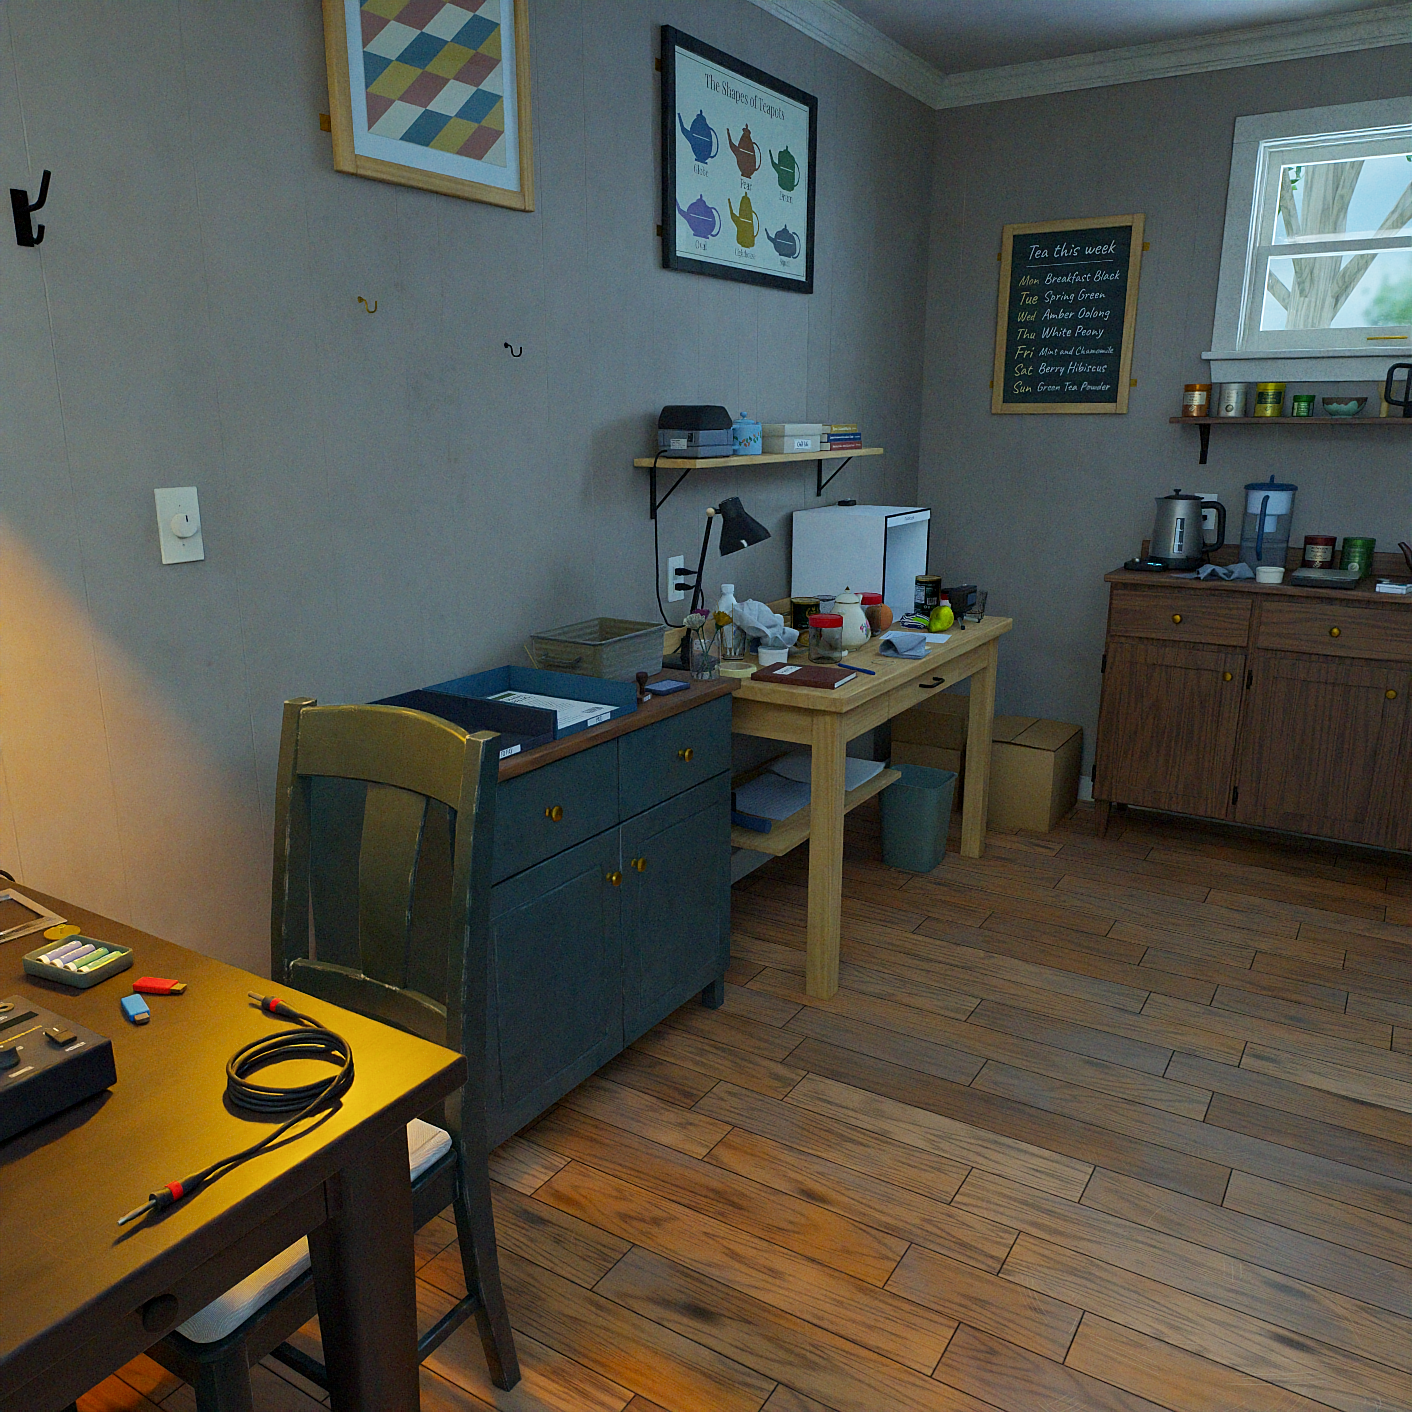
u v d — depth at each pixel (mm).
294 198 1899
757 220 3093
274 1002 1195
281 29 1837
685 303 2884
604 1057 2322
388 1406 1167
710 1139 2261
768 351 3260
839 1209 2062
